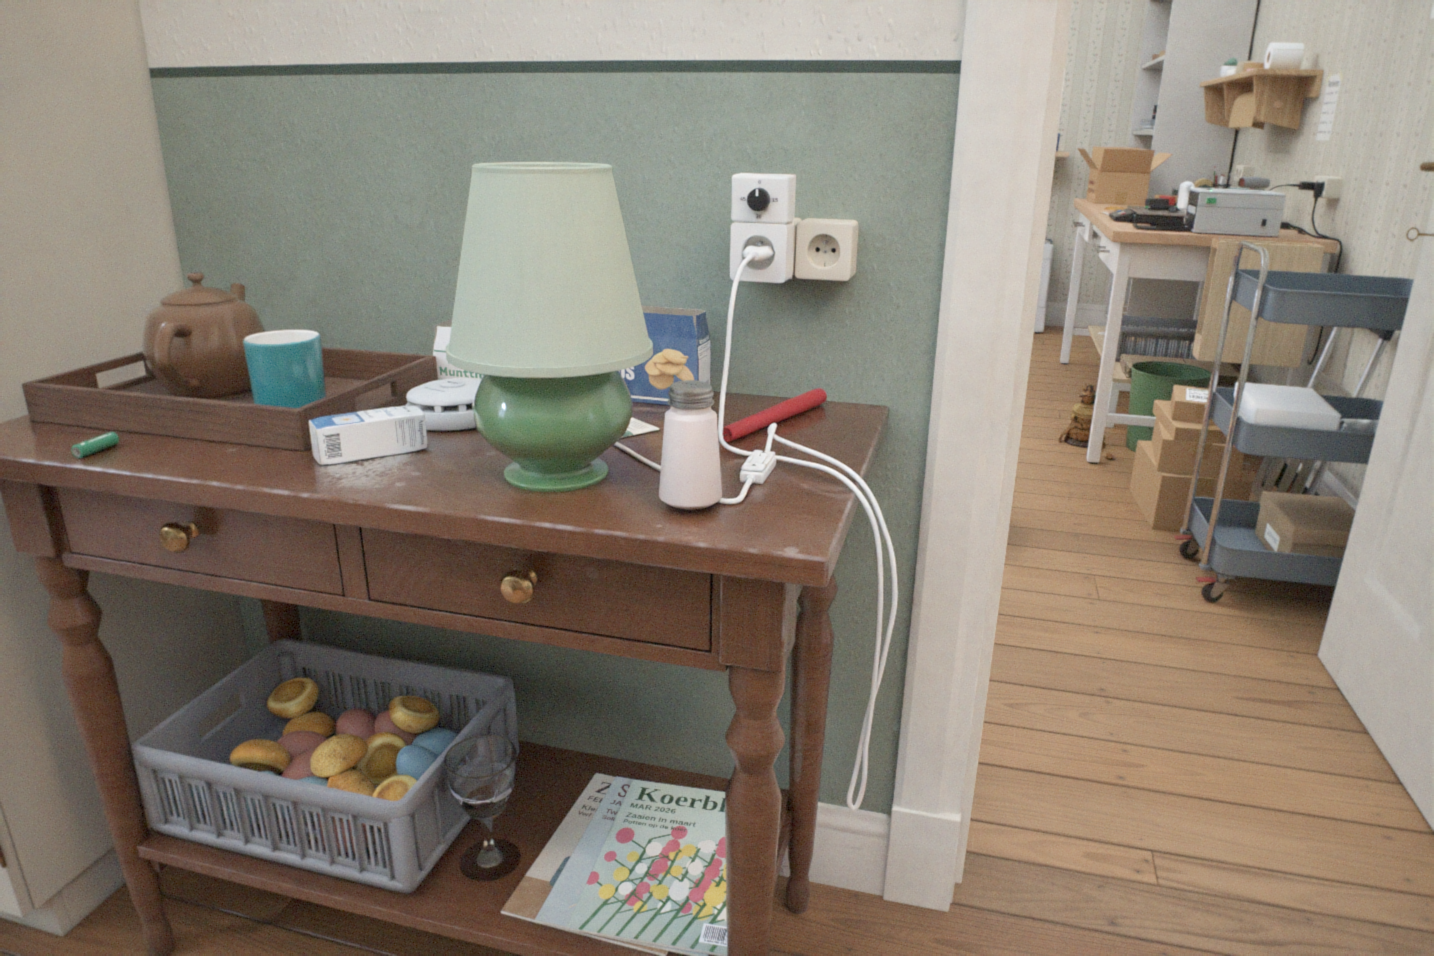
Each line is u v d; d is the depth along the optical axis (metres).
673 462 0.843
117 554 1.057
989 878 1.486
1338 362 2.915
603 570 0.896
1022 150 1.061
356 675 1.450
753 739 0.908
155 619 1.440
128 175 1.310
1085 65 5.293
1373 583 1.898
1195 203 3.039
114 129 1.279
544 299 0.811
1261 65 3.707
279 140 1.306
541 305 0.812
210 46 1.286
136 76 1.303
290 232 1.350
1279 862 1.519
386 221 1.305
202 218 1.380
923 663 1.297
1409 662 1.716
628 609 0.903
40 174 1.183
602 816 1.298
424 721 1.353
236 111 1.309
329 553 0.975
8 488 1.052
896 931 1.384
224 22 1.269
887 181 1.120
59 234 1.219
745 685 0.888
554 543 0.837
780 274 1.098
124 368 1.340
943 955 1.344
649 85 1.154
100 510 1.041
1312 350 3.156
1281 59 3.371
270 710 1.420
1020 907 1.429
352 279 1.349
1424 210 2.421
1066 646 2.166
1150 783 1.708
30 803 1.260
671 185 1.188
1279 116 3.466
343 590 0.990
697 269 1.215
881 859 1.428
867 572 1.293
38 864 1.279
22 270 1.175
